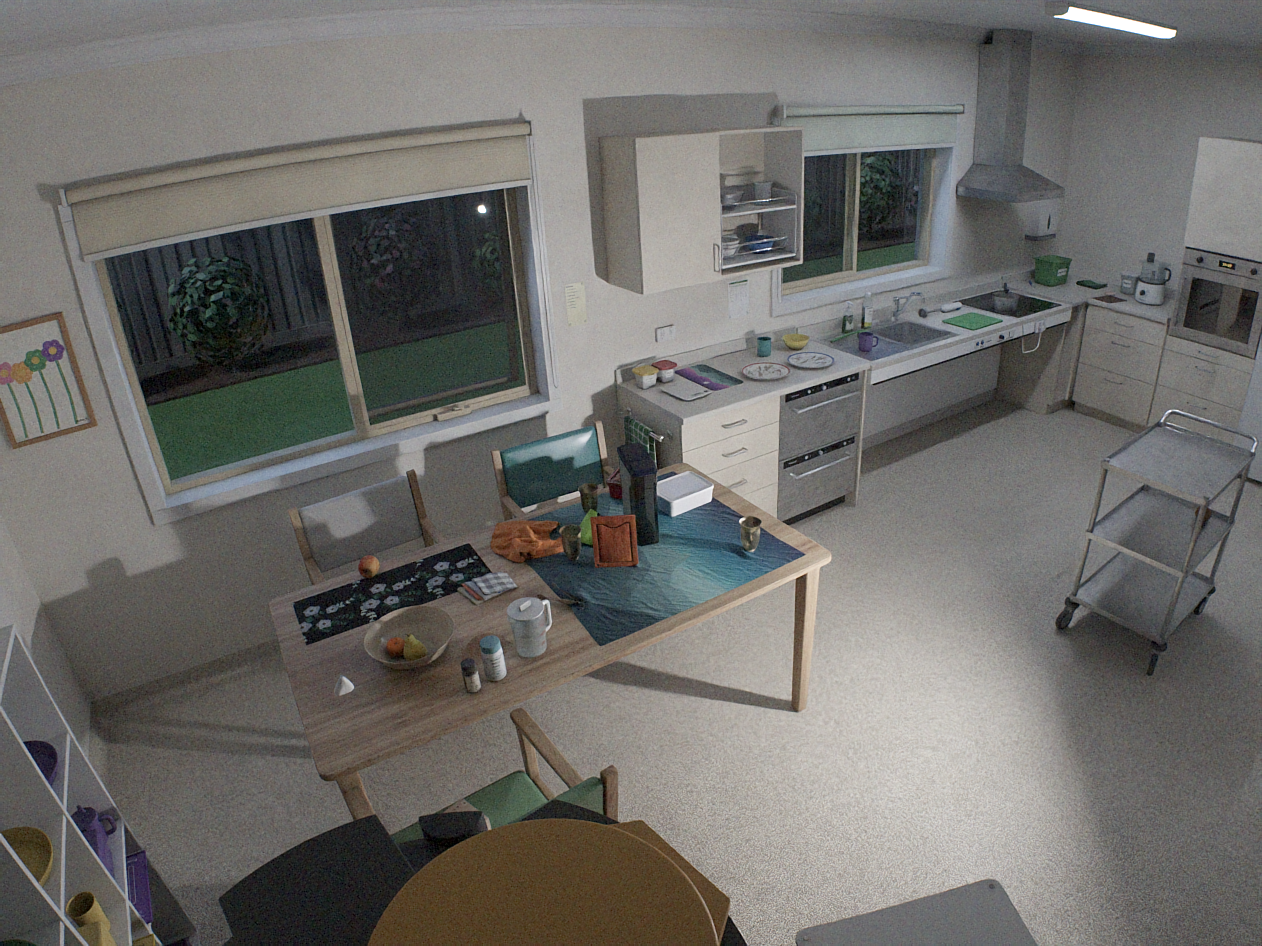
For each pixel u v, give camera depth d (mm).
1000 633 3369
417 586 2627
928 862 2349
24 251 2343
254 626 3333
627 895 1041
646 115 3528
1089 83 5192
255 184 2708
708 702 3105
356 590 2615
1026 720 2878
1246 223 4103
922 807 2554
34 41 1928
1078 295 5240
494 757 2874
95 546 2822
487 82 3075
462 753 2895
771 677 3219
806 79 3949
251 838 2506
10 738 1333
